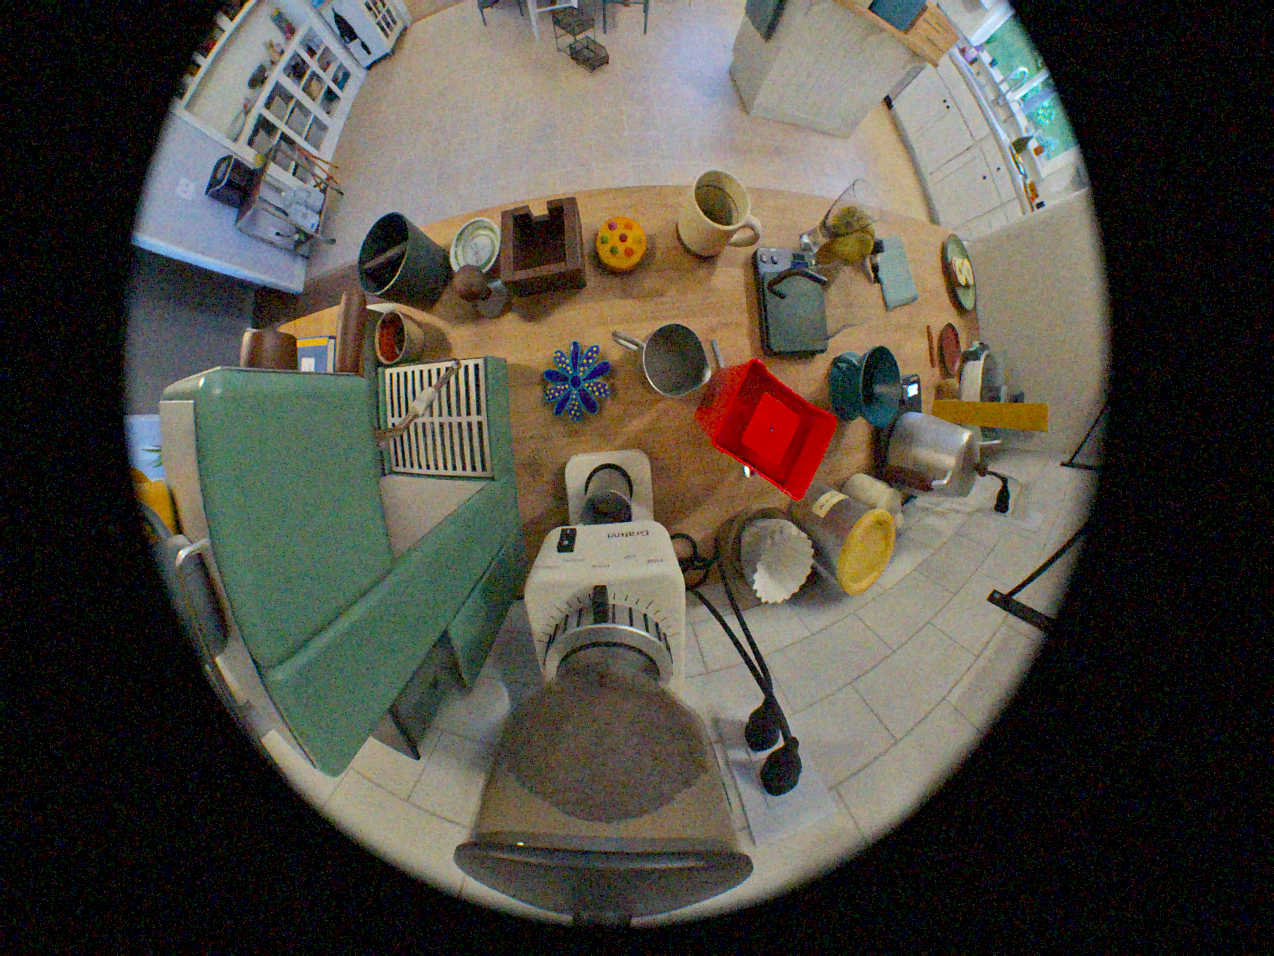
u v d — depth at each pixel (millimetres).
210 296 813
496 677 196
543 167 1363
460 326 368
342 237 1347
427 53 1503
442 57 1487
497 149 1378
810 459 227
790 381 361
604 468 327
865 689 107
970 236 996
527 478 350
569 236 309
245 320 1228
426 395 198
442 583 153
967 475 184
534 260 363
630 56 1449
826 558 240
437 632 130
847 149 1404
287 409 67
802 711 120
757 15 906
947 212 1169
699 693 174
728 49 1472
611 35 1474
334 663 51
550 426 356
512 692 181
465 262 366
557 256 363
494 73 1445
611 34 1475
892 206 1370
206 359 787
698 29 1492
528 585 148
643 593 146
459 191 1356
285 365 78
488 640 188
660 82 1424
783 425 237
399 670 85
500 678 196
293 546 56
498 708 159
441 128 1405
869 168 1395
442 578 155
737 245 340
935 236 388
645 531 195
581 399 349
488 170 1365
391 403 309
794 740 79
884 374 306
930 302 373
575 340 356
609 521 231
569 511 325
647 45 1462
